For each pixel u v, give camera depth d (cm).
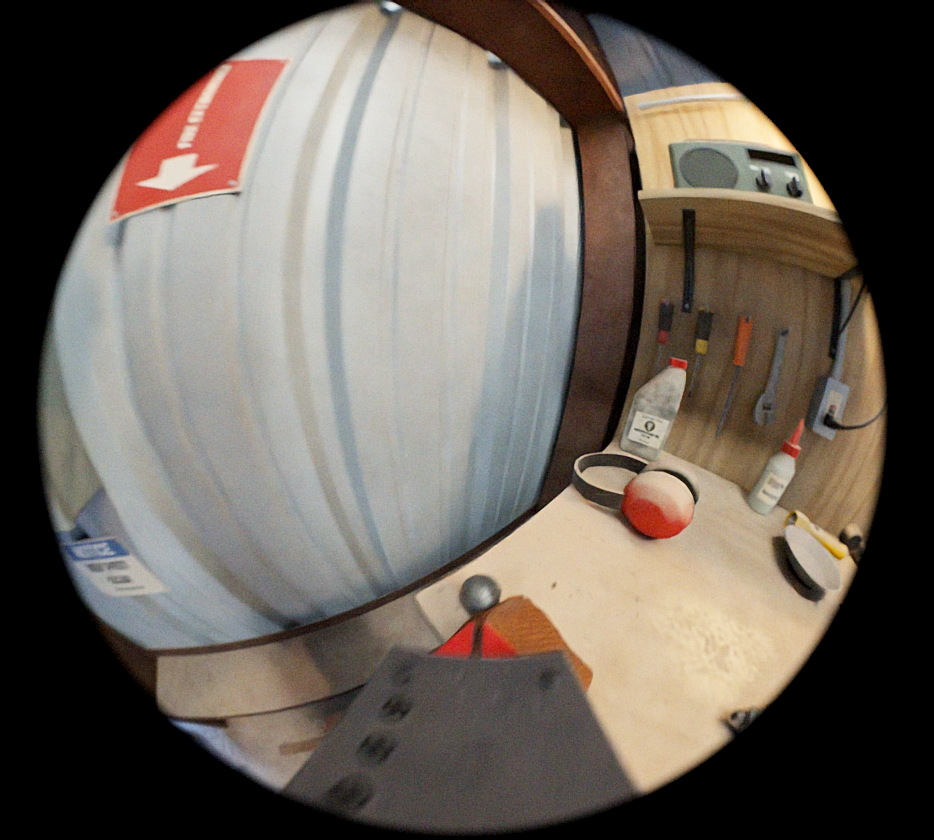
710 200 9.5
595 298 48.3
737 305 19.1
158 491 11.6
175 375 11.7
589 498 25.1
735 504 18.9
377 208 19.7
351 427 29.3
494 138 23.9
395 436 34.7
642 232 40.9
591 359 54.1
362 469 32.2
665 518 15.9
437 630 12.1
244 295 14.9
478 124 18.8
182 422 13.4
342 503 34.7
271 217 12.9
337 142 13.0
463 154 21.2
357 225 19.4
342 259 20.4
